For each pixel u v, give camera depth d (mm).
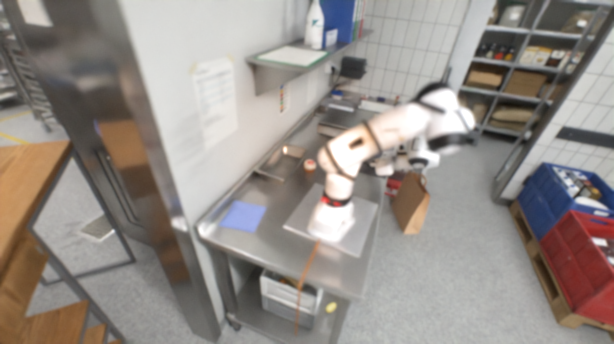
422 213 2126
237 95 1035
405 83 2373
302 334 1332
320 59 1071
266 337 1481
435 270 1951
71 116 1355
